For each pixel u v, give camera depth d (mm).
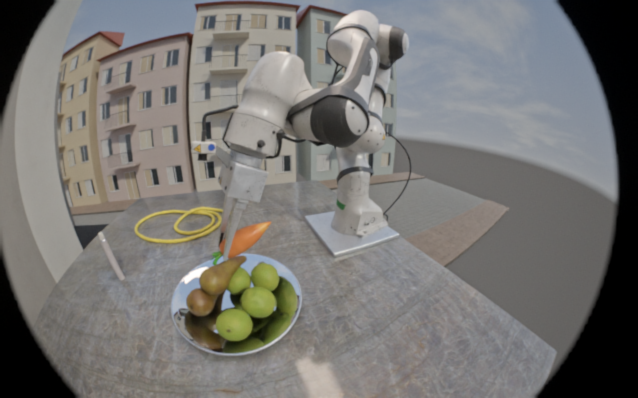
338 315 331
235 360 218
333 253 526
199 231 627
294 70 257
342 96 234
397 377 175
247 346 236
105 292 253
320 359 234
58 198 325
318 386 181
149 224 649
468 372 124
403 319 297
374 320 309
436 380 141
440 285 366
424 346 221
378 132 463
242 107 252
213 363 202
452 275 388
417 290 369
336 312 340
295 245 590
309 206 898
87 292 213
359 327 297
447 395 101
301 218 777
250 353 238
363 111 256
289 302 350
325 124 250
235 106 257
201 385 151
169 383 129
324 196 1029
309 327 304
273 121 262
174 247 525
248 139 251
